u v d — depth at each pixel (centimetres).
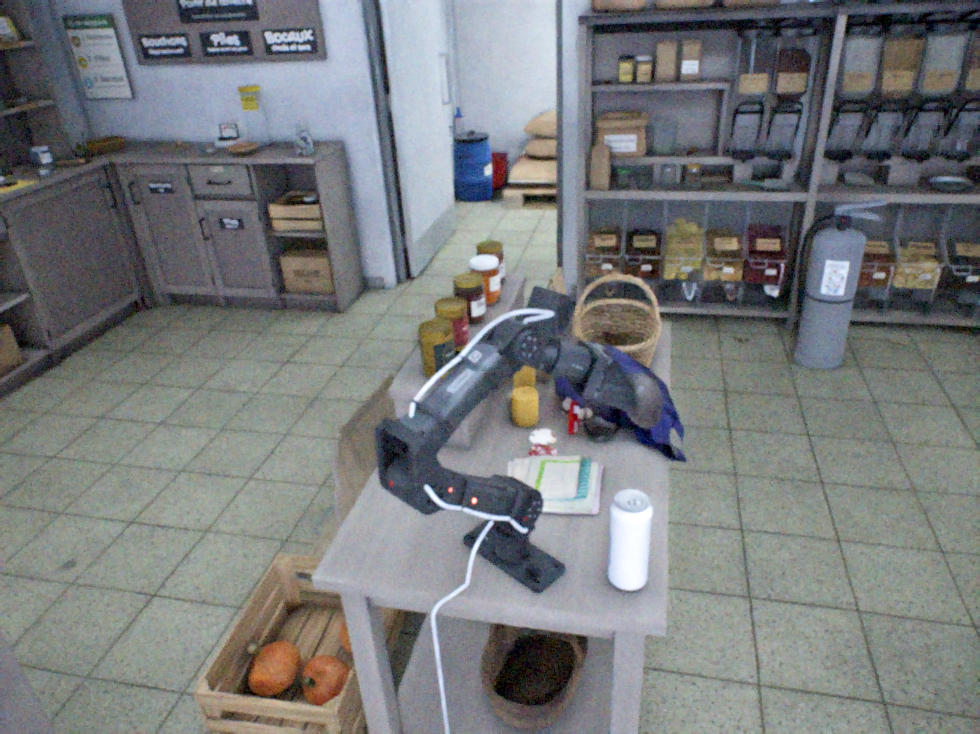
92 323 387.3
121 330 403.0
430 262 473.8
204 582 229.5
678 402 309.1
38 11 390.1
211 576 231.7
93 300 387.9
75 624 216.9
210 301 428.7
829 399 305.4
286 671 176.0
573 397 162.2
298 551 239.9
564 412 164.8
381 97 392.1
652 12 310.6
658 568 122.4
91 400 335.5
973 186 325.9
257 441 298.7
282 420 312.0
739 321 374.8
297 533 247.7
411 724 156.2
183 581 230.4
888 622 202.9
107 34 395.2
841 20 294.8
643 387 115.6
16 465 292.0
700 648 198.4
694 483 260.9
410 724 156.2
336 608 203.4
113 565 238.4
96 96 414.6
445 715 129.9
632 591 118.2
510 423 163.6
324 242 420.8
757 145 351.8
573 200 387.2
